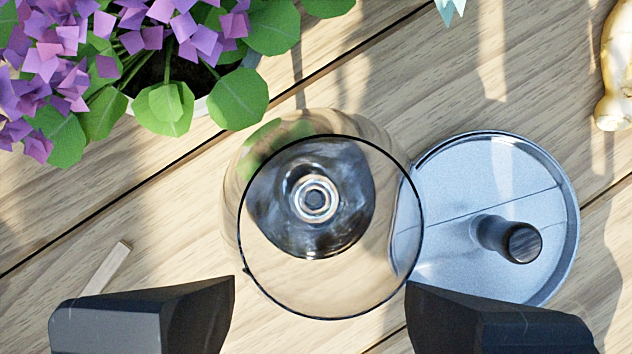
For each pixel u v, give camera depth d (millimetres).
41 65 221
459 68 437
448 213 430
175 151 429
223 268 432
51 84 247
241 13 250
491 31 438
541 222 431
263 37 325
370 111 435
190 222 430
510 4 438
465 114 438
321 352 436
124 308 159
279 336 435
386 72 435
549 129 441
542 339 160
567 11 441
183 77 366
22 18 216
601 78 443
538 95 440
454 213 430
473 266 431
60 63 229
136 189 432
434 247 428
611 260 445
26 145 254
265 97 333
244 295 433
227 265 432
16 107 239
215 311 209
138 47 241
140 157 428
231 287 229
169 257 430
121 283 429
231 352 433
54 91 314
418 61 436
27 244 425
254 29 327
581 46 441
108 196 428
